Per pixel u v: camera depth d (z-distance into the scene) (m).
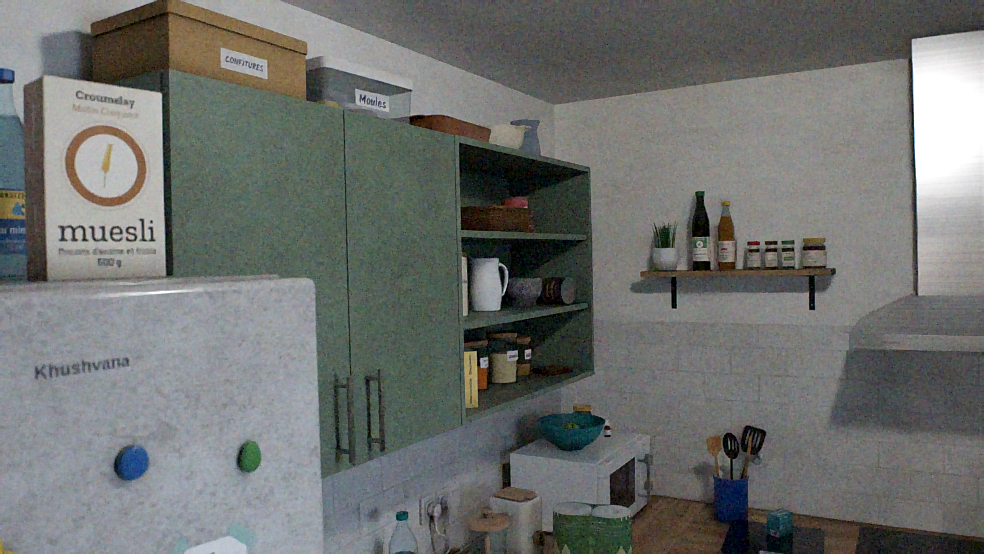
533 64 2.390
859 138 2.447
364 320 1.486
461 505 2.382
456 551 2.348
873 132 2.424
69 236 0.804
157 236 0.886
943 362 2.327
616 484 2.463
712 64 2.428
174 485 0.710
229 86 1.198
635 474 2.605
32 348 0.595
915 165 2.192
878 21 1.975
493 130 2.218
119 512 0.659
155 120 0.884
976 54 2.047
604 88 2.757
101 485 0.644
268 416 0.817
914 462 2.376
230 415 0.772
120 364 0.664
